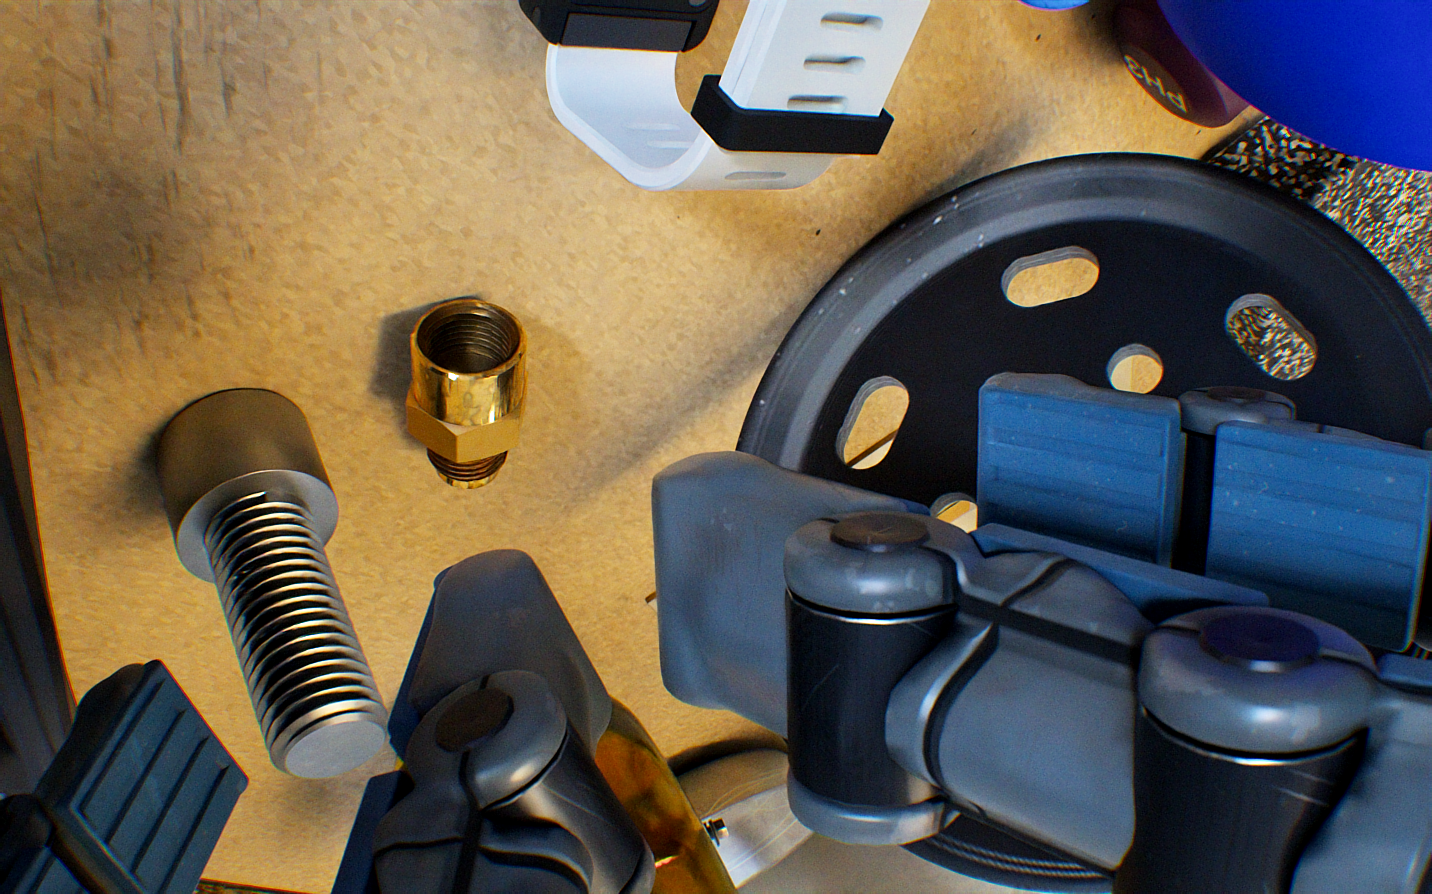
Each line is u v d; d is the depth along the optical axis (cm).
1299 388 20.2
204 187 16.1
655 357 24.4
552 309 21.8
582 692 11.6
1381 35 12.6
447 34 16.5
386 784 9.5
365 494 22.8
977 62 22.7
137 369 17.7
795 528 9.6
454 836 8.8
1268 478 11.9
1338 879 5.7
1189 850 6.1
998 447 14.5
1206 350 21.3
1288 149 28.8
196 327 17.8
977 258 24.3
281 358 19.2
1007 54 23.0
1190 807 6.1
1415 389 18.9
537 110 18.3
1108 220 23.3
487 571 12.0
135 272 16.4
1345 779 5.9
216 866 30.7
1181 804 6.2
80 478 18.6
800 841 47.4
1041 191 23.9
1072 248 23.5
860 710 8.4
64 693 15.4
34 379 16.7
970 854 19.3
